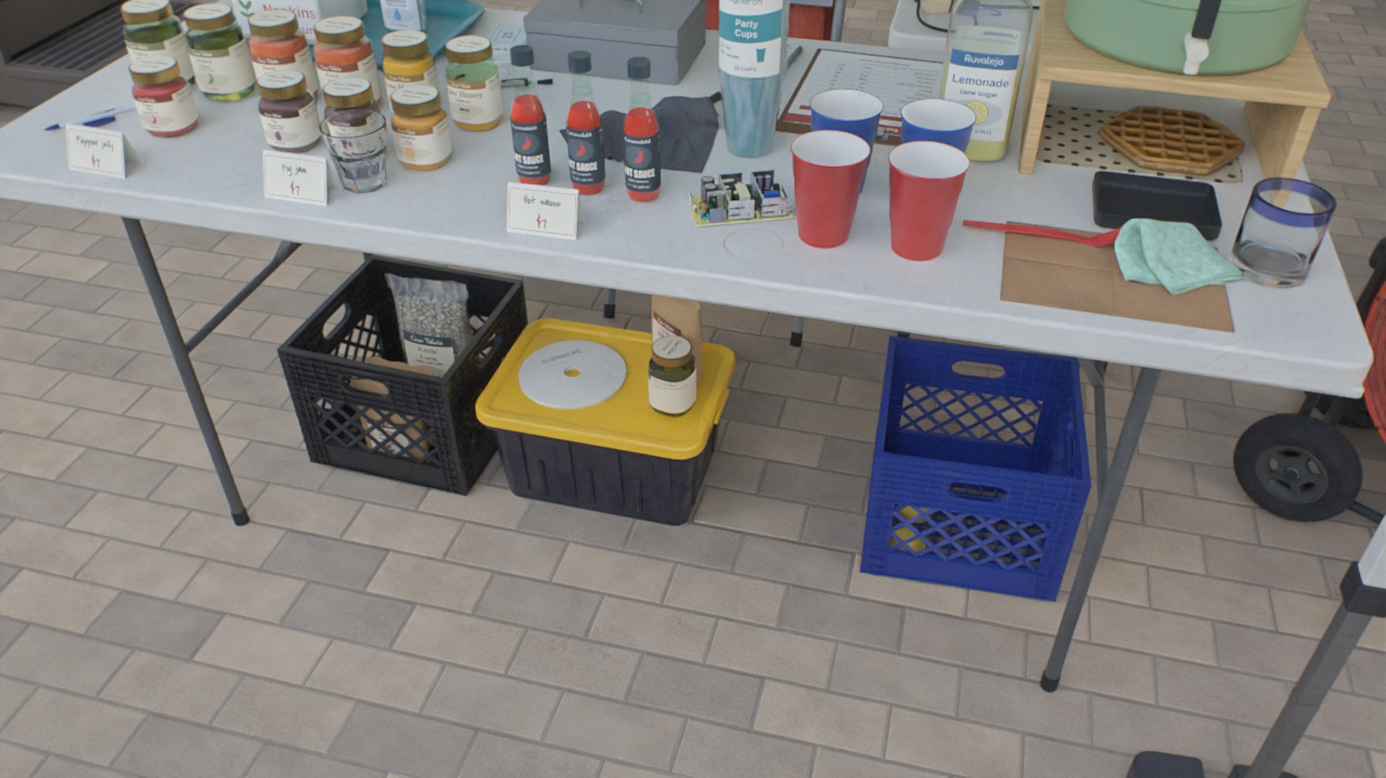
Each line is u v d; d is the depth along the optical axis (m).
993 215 1.407
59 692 1.715
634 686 1.726
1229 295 1.265
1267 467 1.992
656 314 1.941
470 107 1.560
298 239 1.426
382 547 1.956
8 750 1.635
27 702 1.700
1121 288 1.268
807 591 1.879
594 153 1.404
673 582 1.894
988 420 2.231
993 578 1.850
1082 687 1.727
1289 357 1.176
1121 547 1.960
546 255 1.340
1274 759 1.367
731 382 2.326
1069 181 1.479
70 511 2.024
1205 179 1.481
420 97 1.450
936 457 2.125
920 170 1.321
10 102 3.253
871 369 2.363
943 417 2.238
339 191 1.453
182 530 1.987
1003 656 1.773
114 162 1.476
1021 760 1.626
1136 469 2.119
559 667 1.754
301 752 1.633
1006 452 2.084
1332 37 3.854
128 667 1.752
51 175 1.486
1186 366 1.212
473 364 1.978
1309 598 1.869
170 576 1.901
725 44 1.429
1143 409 1.360
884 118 1.621
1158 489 2.076
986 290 1.272
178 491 2.065
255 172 1.494
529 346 2.066
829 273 1.300
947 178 1.235
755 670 1.751
